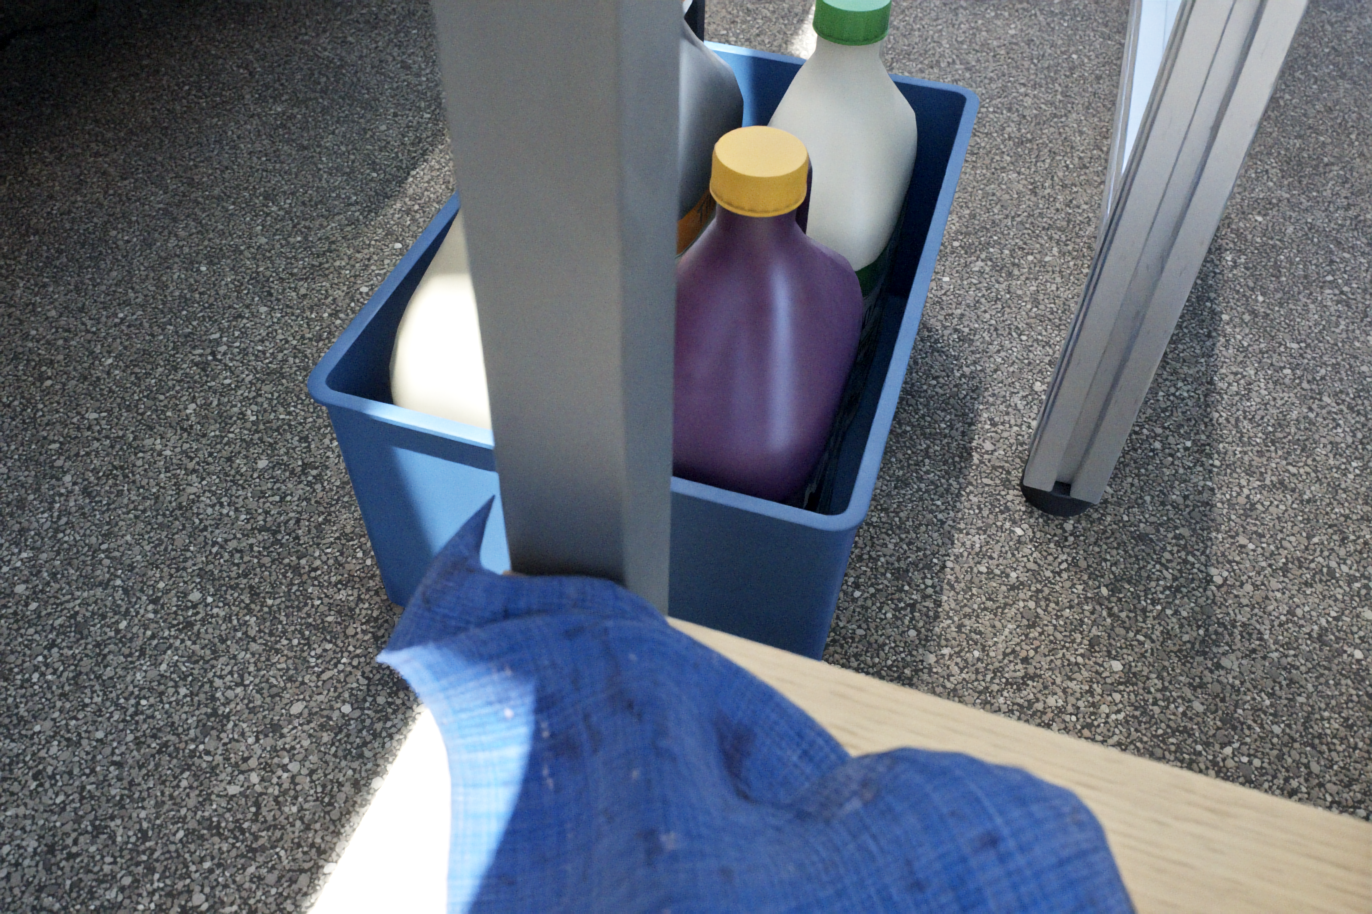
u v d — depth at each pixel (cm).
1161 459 82.6
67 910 59.1
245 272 95.0
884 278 75.7
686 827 29.7
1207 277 97.2
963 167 107.8
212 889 60.1
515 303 31.1
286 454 81.2
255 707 67.5
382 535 66.7
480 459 58.5
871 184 69.3
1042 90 117.8
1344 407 86.7
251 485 79.2
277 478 79.7
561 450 34.8
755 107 85.8
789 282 55.3
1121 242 63.1
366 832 33.3
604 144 26.6
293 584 73.6
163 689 68.2
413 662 33.3
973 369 88.7
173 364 87.3
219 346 88.8
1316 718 68.3
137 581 73.5
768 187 51.9
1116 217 63.0
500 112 26.9
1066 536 77.5
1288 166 109.3
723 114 76.8
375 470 62.1
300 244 97.8
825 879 27.8
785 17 127.5
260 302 92.5
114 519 76.9
